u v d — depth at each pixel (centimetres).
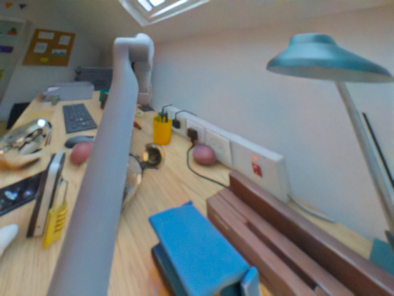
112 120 17.0
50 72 219.7
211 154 42.4
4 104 187.0
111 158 14.3
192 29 73.1
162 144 51.6
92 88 107.7
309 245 21.1
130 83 20.9
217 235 21.4
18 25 213.8
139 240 23.6
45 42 226.0
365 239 25.6
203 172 39.5
